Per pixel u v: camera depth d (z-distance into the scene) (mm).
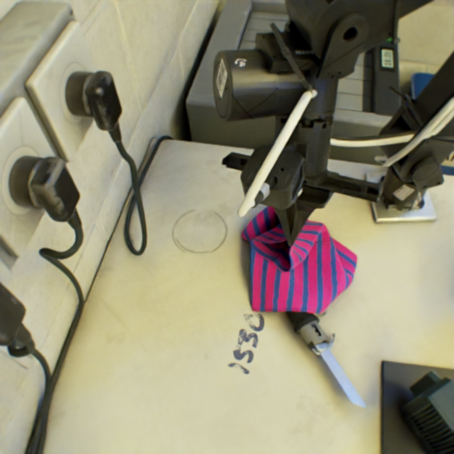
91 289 574
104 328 543
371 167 671
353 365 507
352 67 361
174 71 796
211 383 502
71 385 505
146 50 652
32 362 470
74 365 518
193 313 550
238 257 592
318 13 321
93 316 553
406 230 606
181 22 793
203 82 816
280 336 530
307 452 457
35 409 483
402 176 531
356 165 674
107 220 609
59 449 466
